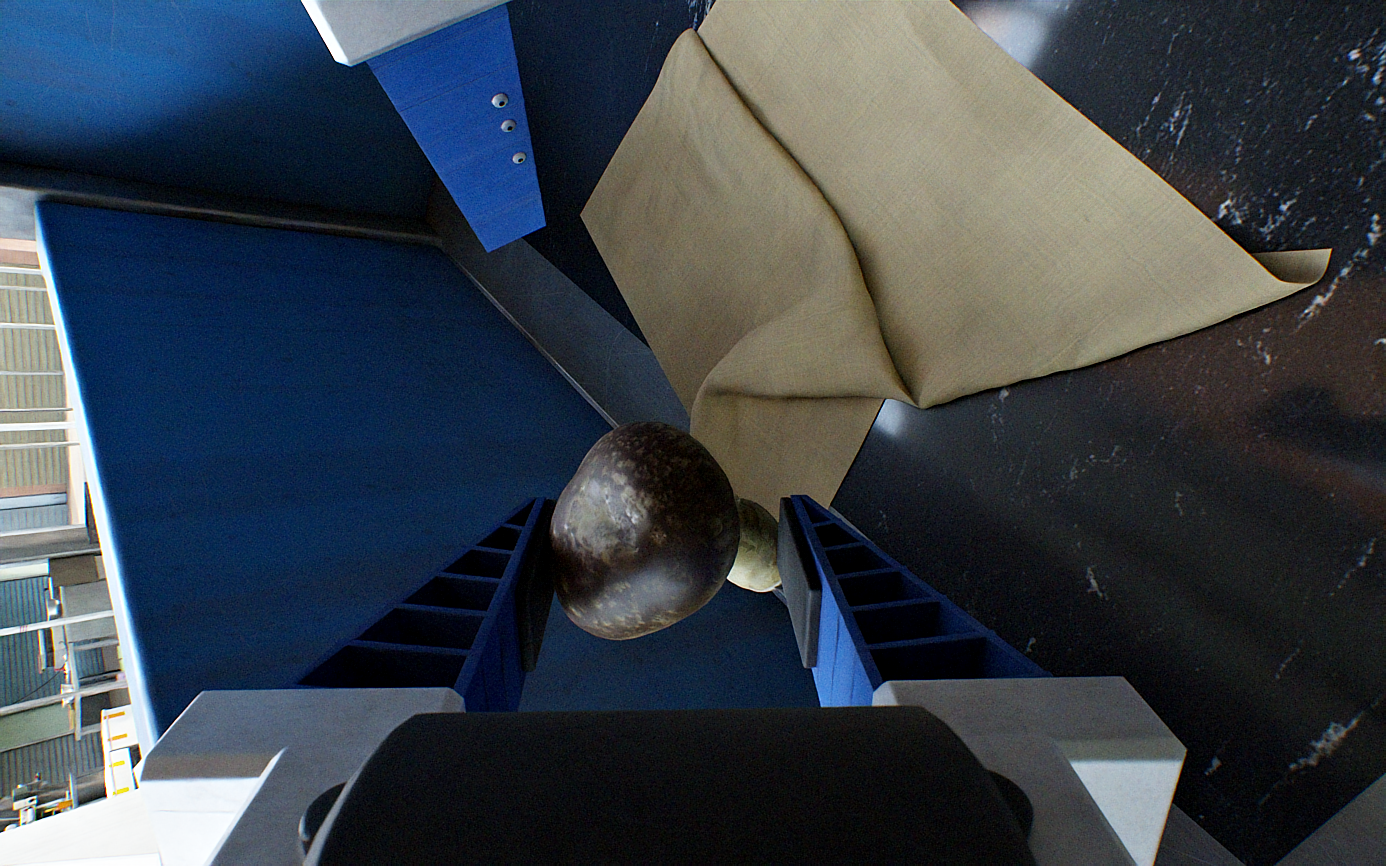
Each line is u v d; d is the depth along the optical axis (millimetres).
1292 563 280
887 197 394
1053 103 330
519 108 141
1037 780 58
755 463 476
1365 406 263
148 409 411
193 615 312
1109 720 75
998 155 349
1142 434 314
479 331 639
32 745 12327
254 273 589
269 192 709
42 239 531
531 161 156
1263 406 283
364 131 729
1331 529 271
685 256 510
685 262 511
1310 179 270
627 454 116
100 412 396
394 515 407
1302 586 278
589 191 587
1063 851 52
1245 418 287
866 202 403
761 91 452
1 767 11940
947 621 103
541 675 348
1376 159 258
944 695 79
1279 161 276
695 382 511
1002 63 345
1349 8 261
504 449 498
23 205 573
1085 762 72
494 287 711
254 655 306
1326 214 267
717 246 487
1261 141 279
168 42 608
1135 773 73
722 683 384
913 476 395
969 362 358
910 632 105
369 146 739
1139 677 320
